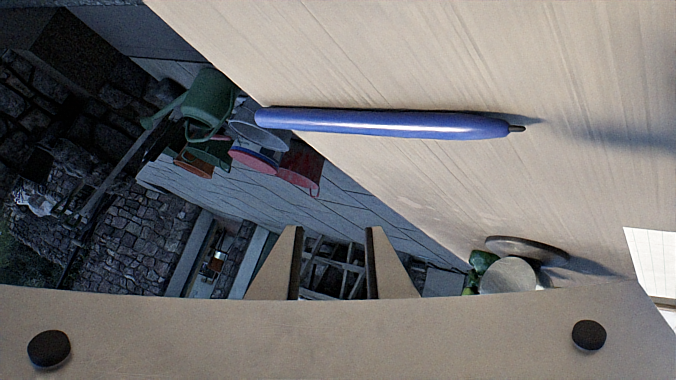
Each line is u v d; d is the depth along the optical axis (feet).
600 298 0.314
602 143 0.625
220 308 0.249
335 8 0.507
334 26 0.537
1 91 7.183
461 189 0.913
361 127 0.674
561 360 0.261
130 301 0.235
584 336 0.274
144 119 8.092
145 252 23.932
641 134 0.584
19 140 7.512
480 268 1.332
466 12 0.463
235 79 0.737
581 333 0.276
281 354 0.231
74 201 26.090
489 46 0.501
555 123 0.608
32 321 0.202
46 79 7.977
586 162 0.685
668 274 1.145
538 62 0.505
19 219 35.233
